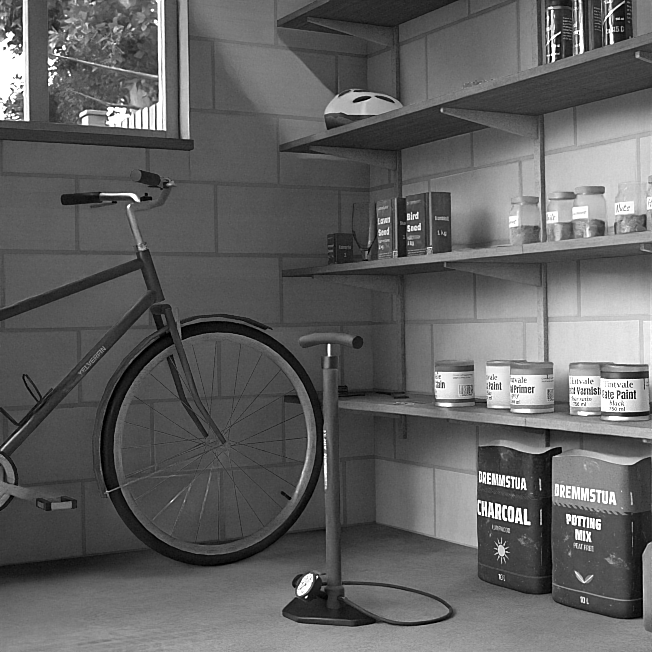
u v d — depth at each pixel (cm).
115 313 354.2
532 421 271.2
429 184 368.3
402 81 380.0
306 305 386.6
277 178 381.8
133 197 333.0
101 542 351.5
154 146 357.4
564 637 249.6
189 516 365.6
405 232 340.9
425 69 368.9
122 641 253.1
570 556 274.5
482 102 298.9
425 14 367.9
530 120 318.8
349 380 394.5
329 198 391.3
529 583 288.7
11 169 338.8
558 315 317.0
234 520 373.2
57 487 344.9
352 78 395.8
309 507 386.8
